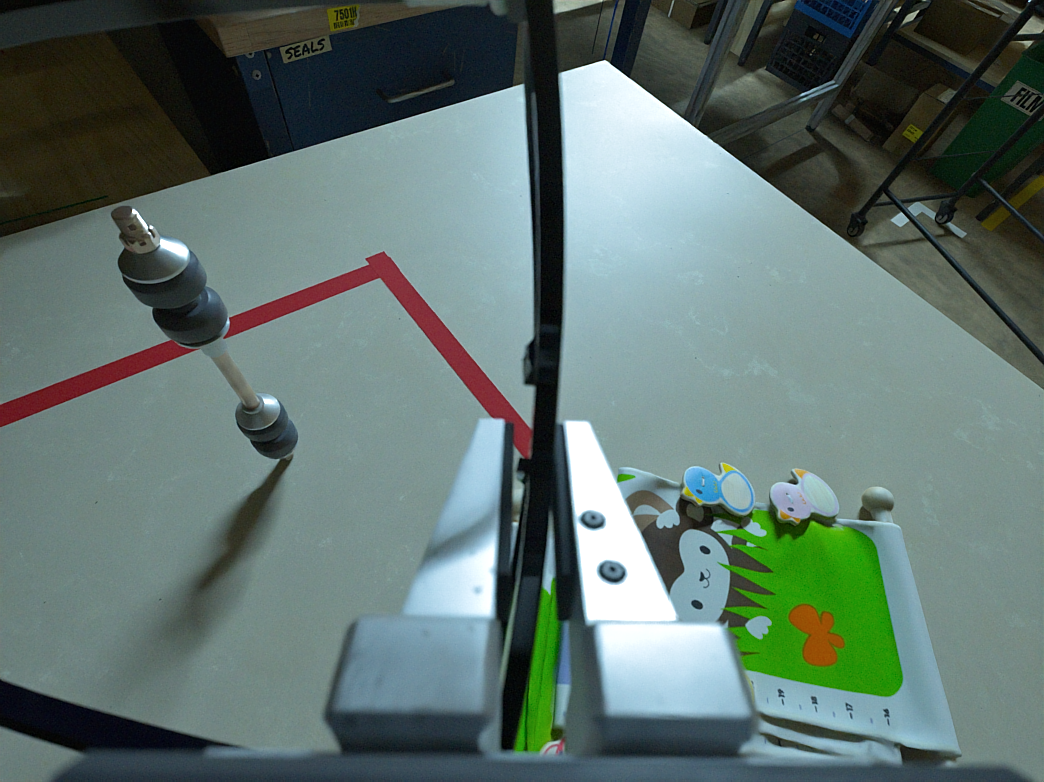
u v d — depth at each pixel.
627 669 0.052
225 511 0.406
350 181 0.616
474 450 0.085
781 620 0.402
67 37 0.824
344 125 0.852
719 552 0.427
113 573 0.375
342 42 0.758
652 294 0.580
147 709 0.337
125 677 0.344
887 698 0.376
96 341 0.468
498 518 0.074
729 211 0.671
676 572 0.412
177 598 0.371
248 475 0.422
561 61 2.531
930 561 0.454
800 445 0.500
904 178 2.359
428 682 0.050
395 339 0.508
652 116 0.764
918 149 1.783
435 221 0.598
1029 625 0.435
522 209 0.626
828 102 2.341
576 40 2.654
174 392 0.452
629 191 0.668
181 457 0.423
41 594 0.363
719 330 0.564
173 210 0.560
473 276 0.562
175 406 0.445
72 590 0.366
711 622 0.057
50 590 0.364
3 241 0.513
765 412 0.515
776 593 0.413
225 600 0.374
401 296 0.536
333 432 0.450
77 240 0.524
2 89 0.743
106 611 0.362
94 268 0.509
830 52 2.475
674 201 0.669
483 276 0.564
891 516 0.451
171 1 0.083
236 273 0.526
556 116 0.071
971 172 2.285
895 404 0.540
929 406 0.544
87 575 0.372
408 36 0.812
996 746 0.385
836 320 0.593
